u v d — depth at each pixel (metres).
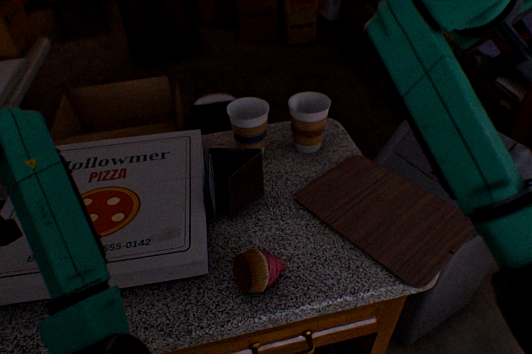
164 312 0.559
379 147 2.325
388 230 0.649
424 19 0.329
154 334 0.534
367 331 0.709
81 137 1.470
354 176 0.757
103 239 0.613
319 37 3.589
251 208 0.711
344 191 0.726
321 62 3.265
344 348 1.127
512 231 0.298
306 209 0.704
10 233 0.412
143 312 0.560
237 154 0.674
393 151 1.223
